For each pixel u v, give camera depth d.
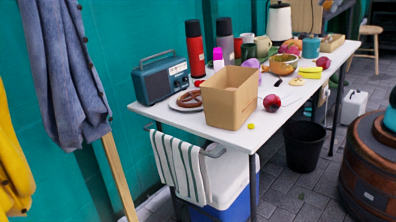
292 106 1.027
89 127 1.035
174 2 1.463
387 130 1.282
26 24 0.737
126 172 1.513
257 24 2.175
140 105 1.172
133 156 1.536
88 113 0.923
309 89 1.132
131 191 1.580
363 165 1.272
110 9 1.232
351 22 2.206
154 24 1.390
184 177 1.036
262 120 0.964
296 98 1.069
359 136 1.351
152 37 1.407
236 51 1.520
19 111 1.005
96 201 1.372
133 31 1.351
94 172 1.324
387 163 1.173
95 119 1.012
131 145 1.505
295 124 1.873
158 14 1.386
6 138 0.766
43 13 0.751
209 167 1.434
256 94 1.004
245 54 1.377
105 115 1.061
